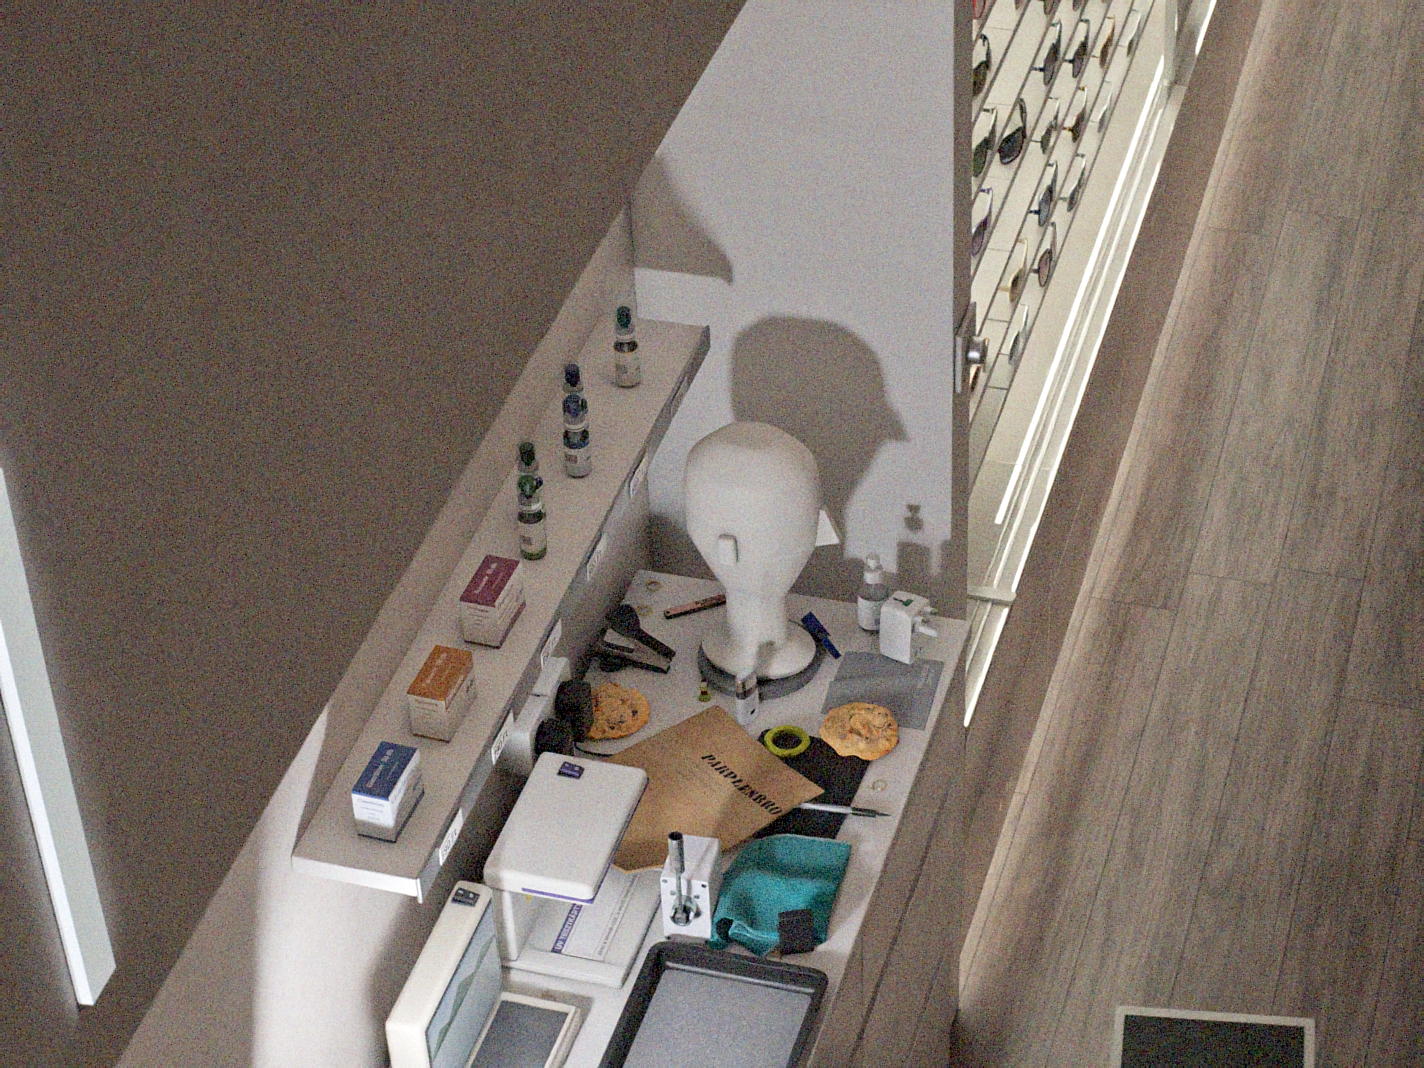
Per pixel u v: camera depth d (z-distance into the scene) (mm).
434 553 3227
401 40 1917
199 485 1726
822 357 3762
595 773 3401
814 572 3975
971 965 4591
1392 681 5050
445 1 1980
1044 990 4542
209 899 1826
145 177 1598
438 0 1967
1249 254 6080
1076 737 4980
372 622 2026
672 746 3647
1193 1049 4140
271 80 1734
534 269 2238
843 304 3705
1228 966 4560
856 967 3502
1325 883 4687
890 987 3738
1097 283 5034
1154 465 5545
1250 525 5395
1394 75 6628
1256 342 5838
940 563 3904
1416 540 5341
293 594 1886
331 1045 3140
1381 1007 4475
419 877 2921
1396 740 4935
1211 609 5219
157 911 1754
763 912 3405
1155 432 5624
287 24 1743
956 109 3506
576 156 2292
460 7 2008
